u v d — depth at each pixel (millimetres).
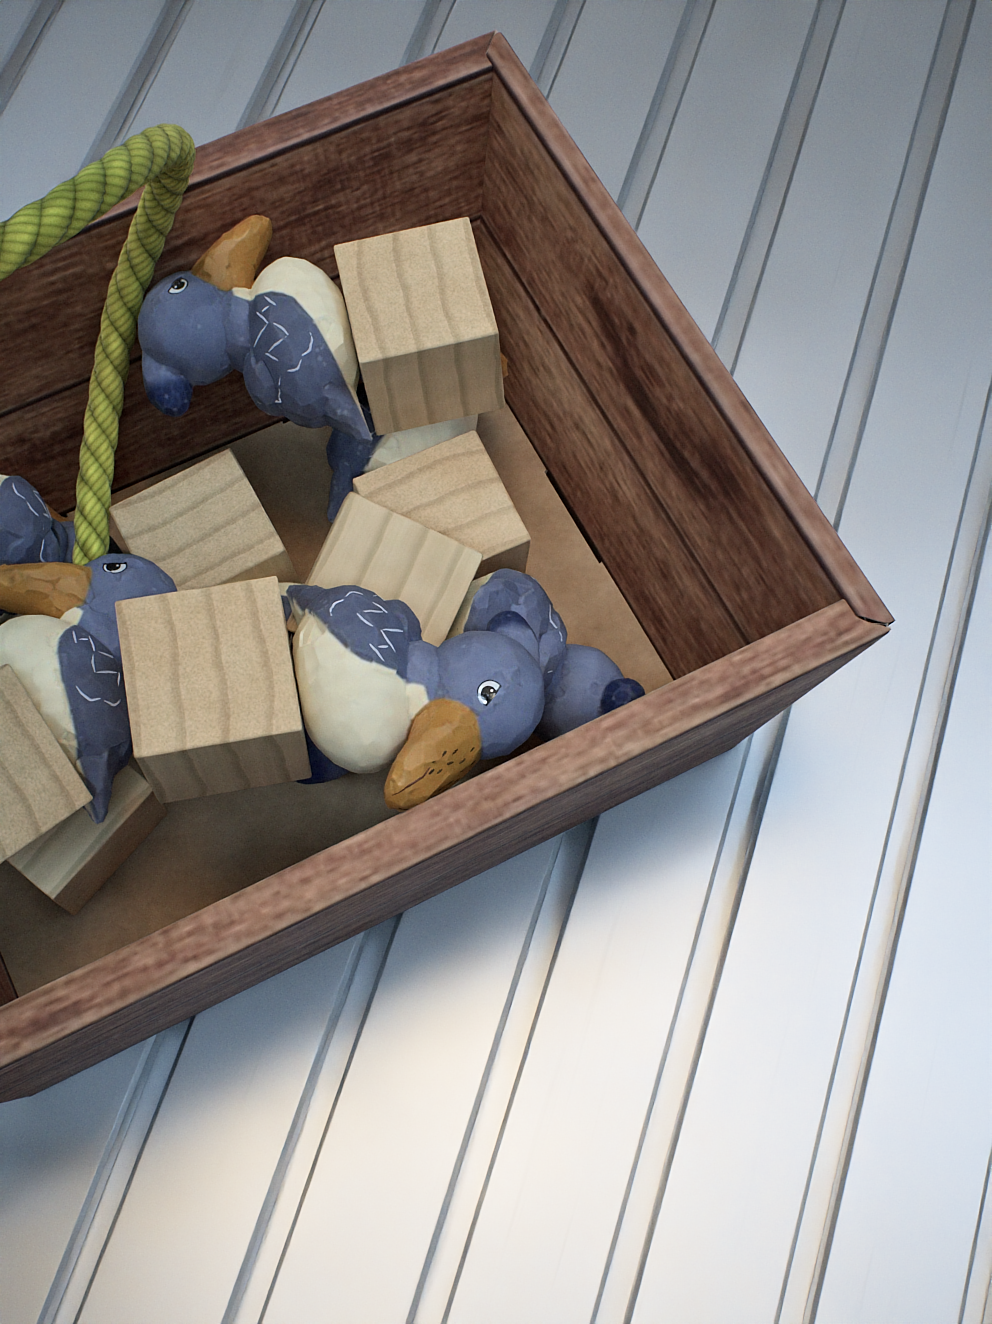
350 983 497
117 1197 475
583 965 490
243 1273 457
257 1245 465
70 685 423
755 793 524
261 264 505
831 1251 459
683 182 604
